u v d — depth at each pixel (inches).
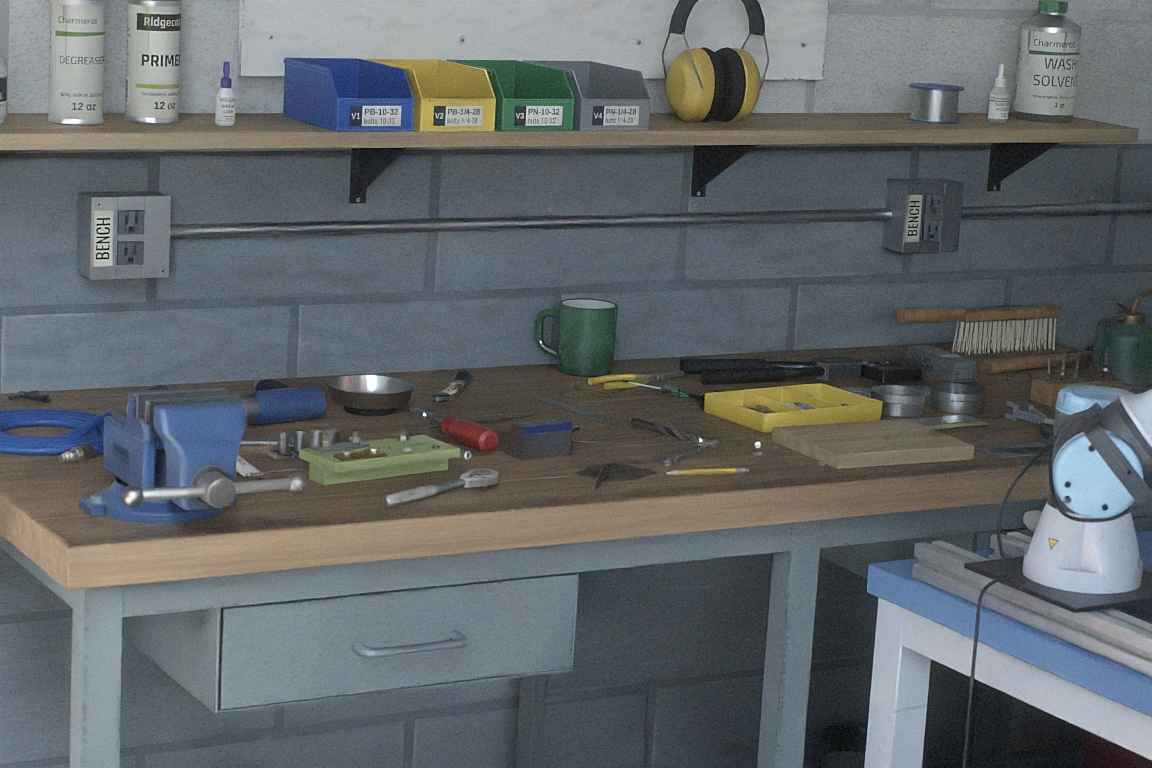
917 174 154.87
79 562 103.39
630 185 145.20
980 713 163.68
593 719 151.38
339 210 136.76
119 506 107.57
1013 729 167.70
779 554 123.12
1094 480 104.99
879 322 155.68
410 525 110.44
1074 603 108.62
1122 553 110.59
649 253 146.71
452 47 136.67
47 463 115.95
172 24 125.14
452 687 146.22
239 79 132.54
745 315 150.80
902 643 118.64
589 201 144.10
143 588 106.41
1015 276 160.15
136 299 132.23
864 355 152.09
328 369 138.36
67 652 134.30
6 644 132.56
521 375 140.79
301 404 126.17
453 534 111.57
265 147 125.31
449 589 113.91
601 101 133.85
